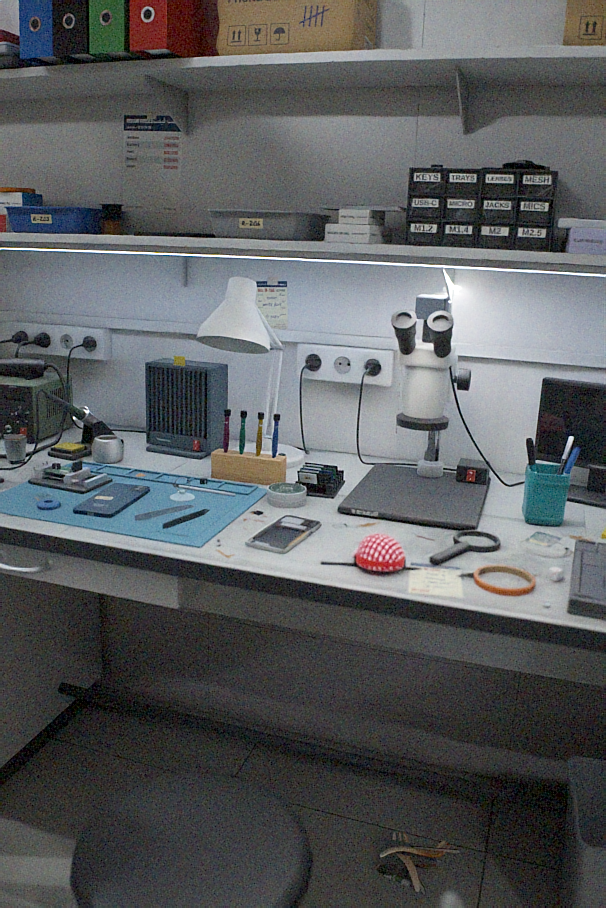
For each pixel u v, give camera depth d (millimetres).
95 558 1175
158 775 1805
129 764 1838
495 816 1710
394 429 1683
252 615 1822
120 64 1444
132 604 2053
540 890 1502
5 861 1522
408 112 1510
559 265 1303
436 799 1760
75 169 1771
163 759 1864
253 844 955
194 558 1129
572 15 1198
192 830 973
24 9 1403
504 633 995
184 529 1232
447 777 1623
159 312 1793
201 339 1429
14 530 1214
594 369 1520
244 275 1705
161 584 1183
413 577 1091
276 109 1591
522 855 1596
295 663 1936
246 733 1755
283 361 1726
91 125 1731
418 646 1704
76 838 1596
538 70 1306
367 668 1874
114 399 1891
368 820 1687
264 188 1641
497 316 1555
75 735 1938
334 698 1925
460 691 1810
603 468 1440
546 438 1483
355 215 1432
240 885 891
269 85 1546
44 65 1499
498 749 1816
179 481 1474
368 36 1428
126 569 1198
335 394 1706
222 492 1405
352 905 1458
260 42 1364
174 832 969
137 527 1232
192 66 1402
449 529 1285
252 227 1457
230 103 1618
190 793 1042
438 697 1832
